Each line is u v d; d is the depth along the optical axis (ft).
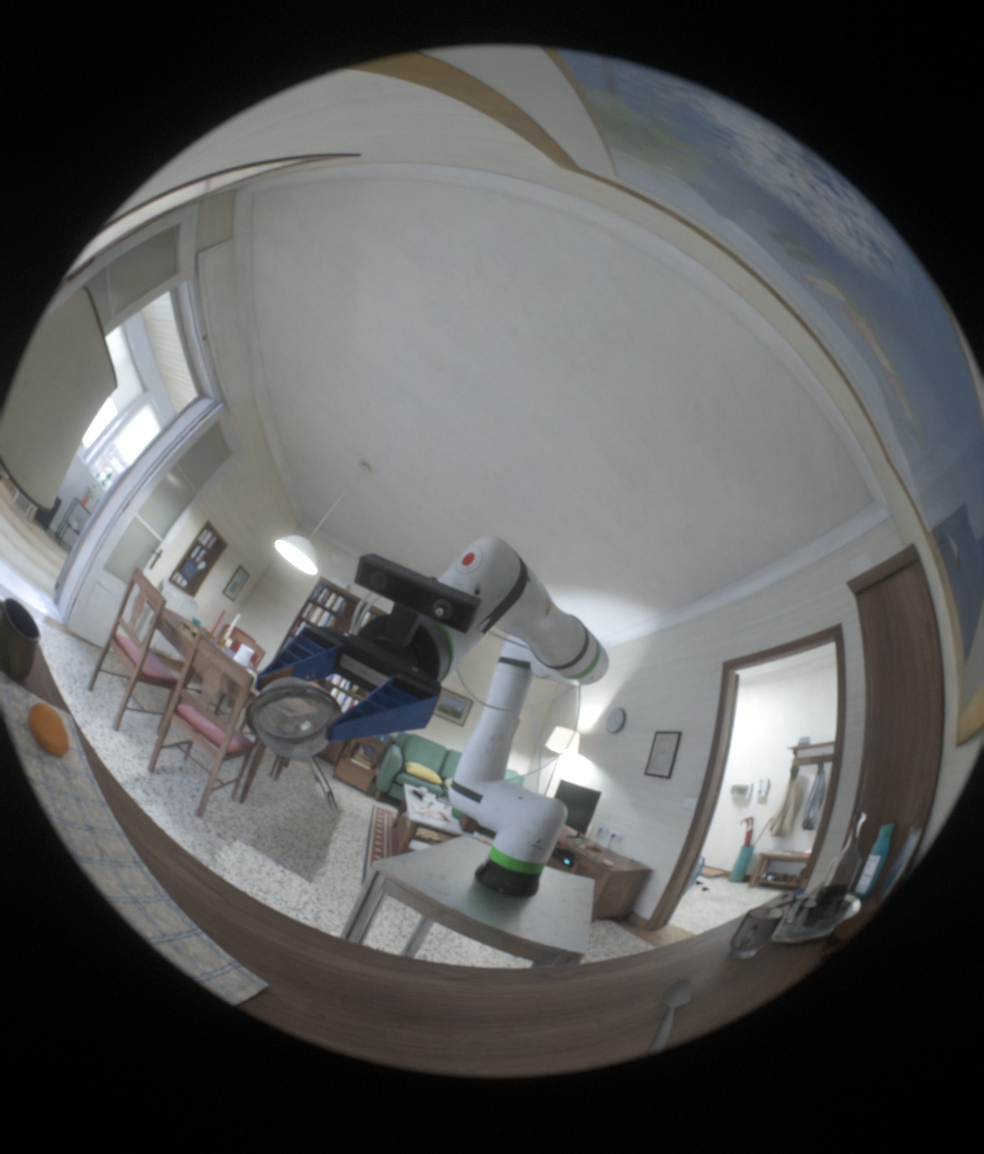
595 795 7.246
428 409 6.488
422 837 5.853
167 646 6.664
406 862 1.456
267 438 8.928
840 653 3.472
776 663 9.405
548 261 3.234
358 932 0.908
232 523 9.091
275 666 0.569
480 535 9.899
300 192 2.156
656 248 2.454
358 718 0.526
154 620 3.274
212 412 5.738
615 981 0.382
